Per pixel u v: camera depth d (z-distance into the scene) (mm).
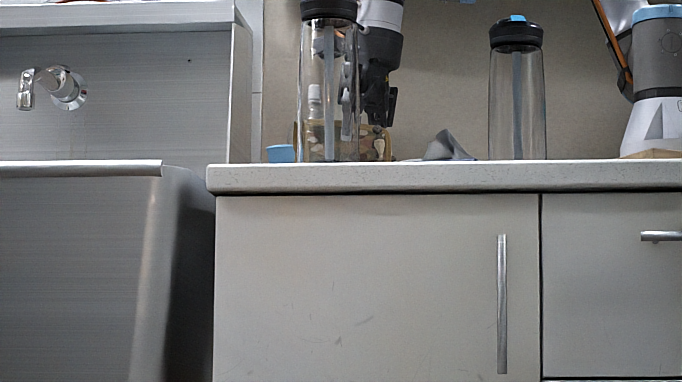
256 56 2710
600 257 2112
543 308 2110
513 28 2344
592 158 2625
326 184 2149
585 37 2657
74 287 2189
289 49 2712
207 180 2170
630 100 2417
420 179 2135
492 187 2125
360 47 2388
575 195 2128
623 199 2120
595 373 2089
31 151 2672
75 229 2192
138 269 2180
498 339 2069
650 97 2226
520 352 2105
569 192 2150
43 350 2190
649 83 2229
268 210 2173
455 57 2677
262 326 2150
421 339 2123
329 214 2163
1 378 2195
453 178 2130
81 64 2685
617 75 2426
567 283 2112
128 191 2186
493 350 2109
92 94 2674
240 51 2596
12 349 2195
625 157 2185
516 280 2120
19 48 2702
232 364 2146
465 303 2123
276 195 2196
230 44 2660
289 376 2135
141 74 2670
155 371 2186
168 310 2196
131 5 2568
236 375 2144
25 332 2194
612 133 2627
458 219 2141
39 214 2199
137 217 2183
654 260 2103
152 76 2667
